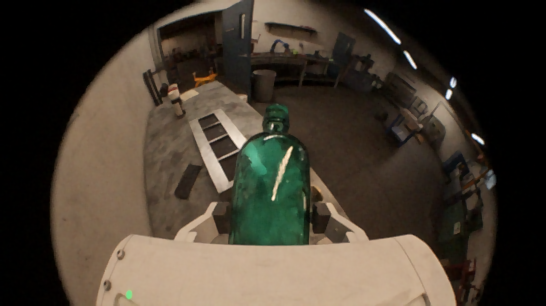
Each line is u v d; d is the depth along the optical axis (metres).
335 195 1.546
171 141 0.561
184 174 0.489
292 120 1.933
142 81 0.430
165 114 0.654
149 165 0.505
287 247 0.057
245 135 0.592
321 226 0.094
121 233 0.232
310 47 1.718
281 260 0.051
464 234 0.800
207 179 0.503
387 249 0.052
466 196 0.959
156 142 0.557
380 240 0.058
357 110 2.461
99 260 0.112
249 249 0.055
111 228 0.193
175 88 0.474
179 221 0.440
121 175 0.291
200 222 0.079
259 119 0.642
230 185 0.399
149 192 0.461
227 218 0.098
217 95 0.733
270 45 1.502
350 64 2.437
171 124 0.610
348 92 2.921
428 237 1.529
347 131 2.021
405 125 3.059
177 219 0.442
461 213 1.009
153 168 0.501
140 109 0.483
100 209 0.160
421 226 1.578
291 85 2.511
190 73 3.039
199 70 3.119
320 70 2.623
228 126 0.482
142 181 0.454
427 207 1.760
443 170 2.855
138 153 0.455
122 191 0.286
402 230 1.501
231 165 0.434
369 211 1.530
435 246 1.488
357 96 2.935
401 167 1.964
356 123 2.190
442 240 1.392
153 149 0.540
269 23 0.832
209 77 1.620
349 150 1.843
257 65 1.979
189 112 0.652
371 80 2.665
